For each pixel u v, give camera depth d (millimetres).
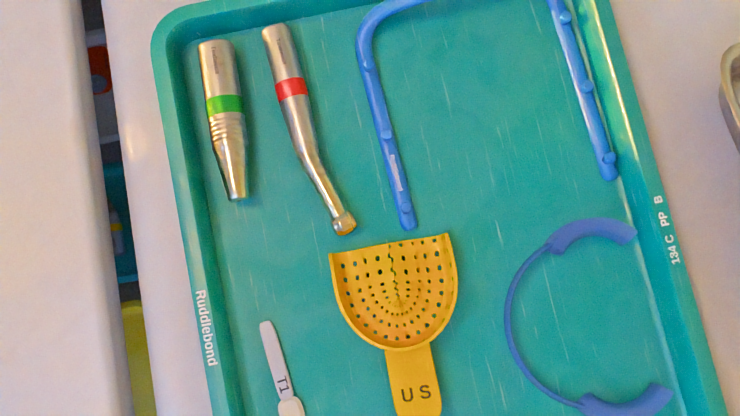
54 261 402
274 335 388
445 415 383
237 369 386
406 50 416
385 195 403
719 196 405
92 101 441
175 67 404
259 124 410
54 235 405
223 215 402
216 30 414
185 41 414
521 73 414
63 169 411
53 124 415
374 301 387
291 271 396
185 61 416
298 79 399
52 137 414
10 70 421
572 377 386
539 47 416
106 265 412
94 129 435
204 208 396
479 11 420
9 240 404
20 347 395
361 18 420
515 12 420
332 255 388
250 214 402
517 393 385
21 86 419
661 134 411
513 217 400
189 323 396
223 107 391
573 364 387
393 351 379
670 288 377
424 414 366
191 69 416
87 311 398
